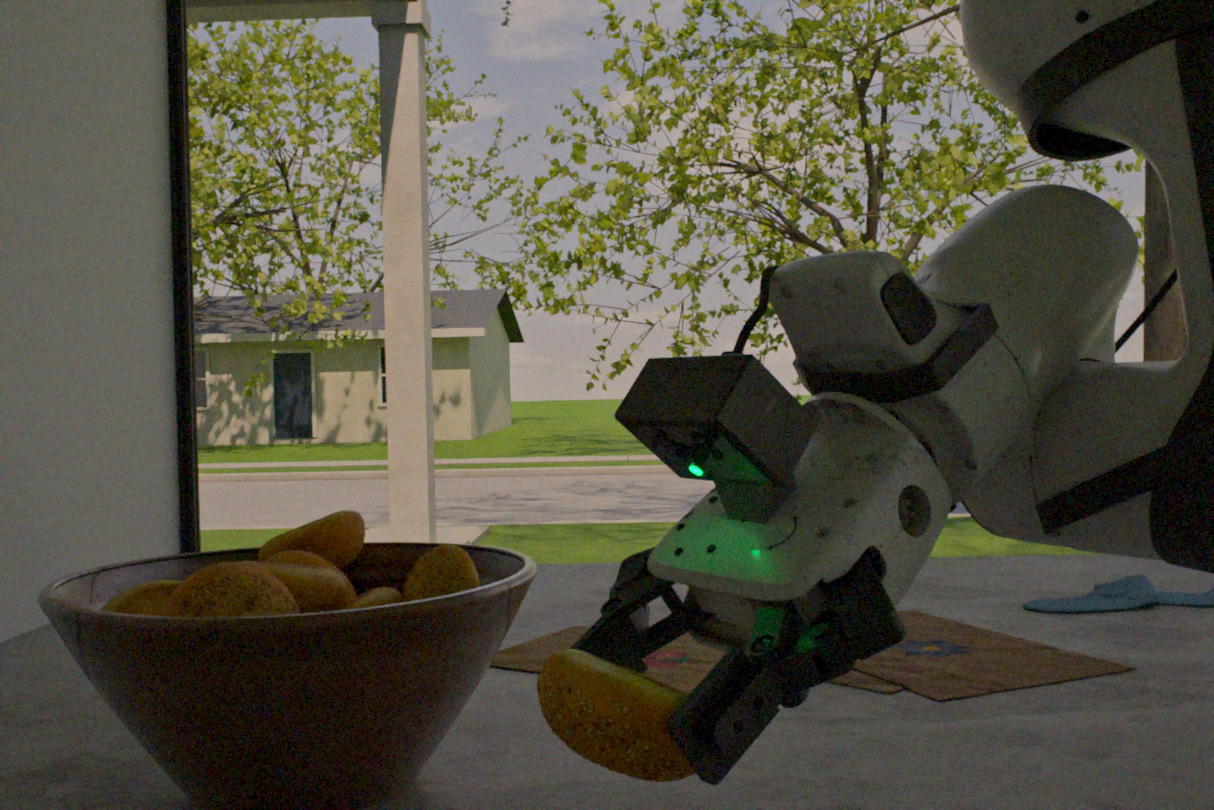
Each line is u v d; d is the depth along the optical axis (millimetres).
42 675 976
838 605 458
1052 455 559
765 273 524
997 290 533
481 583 763
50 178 1220
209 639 556
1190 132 523
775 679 426
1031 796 645
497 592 624
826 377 522
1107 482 533
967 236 561
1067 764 697
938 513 483
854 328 502
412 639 590
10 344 1137
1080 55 551
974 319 502
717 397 439
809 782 677
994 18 586
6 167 1135
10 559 1129
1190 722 774
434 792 674
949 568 1434
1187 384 516
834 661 421
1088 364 583
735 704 416
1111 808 624
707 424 438
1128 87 540
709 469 476
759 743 753
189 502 1538
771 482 453
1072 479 551
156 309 1479
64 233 1248
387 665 589
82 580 699
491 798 662
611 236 23746
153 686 579
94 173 1318
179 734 596
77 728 817
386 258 4173
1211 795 639
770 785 673
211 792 623
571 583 1386
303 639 562
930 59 22798
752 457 444
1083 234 555
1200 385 510
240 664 563
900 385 495
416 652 596
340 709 590
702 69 21486
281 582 631
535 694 886
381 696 598
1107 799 637
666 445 475
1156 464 512
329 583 660
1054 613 1145
